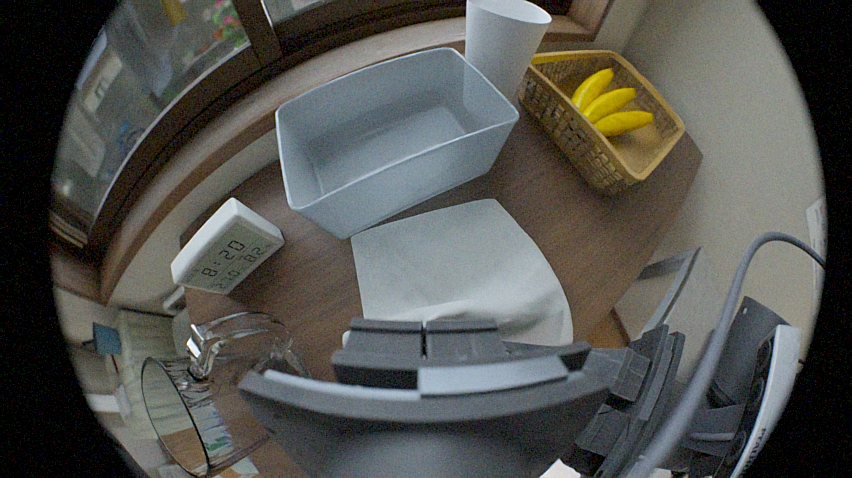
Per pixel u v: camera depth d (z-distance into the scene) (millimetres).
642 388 73
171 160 182
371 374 55
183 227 227
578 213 253
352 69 224
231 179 243
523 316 173
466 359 59
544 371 52
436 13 267
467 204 240
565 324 195
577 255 236
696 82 278
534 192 259
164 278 248
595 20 298
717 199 356
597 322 212
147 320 229
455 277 211
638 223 255
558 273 229
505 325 169
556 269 230
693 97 312
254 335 191
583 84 287
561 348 60
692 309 223
